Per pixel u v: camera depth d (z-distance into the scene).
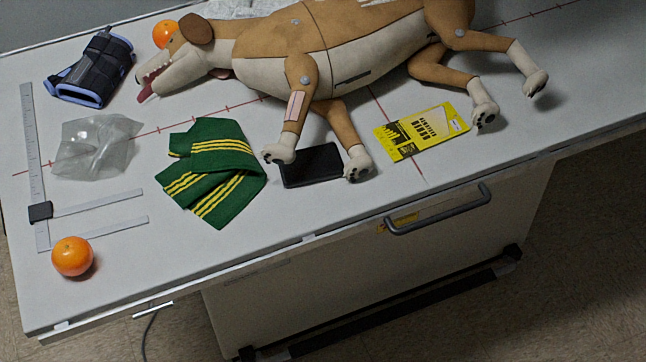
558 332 2.032
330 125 1.422
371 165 1.346
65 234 1.306
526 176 1.767
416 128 1.431
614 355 1.988
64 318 1.208
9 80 1.542
